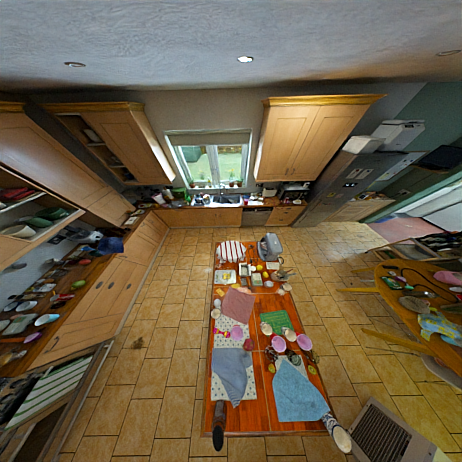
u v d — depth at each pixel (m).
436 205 2.624
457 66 0.740
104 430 1.030
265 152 1.473
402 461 0.757
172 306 1.690
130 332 1.495
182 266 2.136
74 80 0.801
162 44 0.428
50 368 0.860
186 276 2.001
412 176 2.022
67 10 0.283
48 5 0.269
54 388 0.869
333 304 1.668
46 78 0.747
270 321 0.925
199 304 1.701
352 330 1.466
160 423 1.048
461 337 0.932
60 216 1.183
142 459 0.939
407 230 2.659
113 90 1.128
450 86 1.186
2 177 0.934
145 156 1.493
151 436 1.006
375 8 0.302
